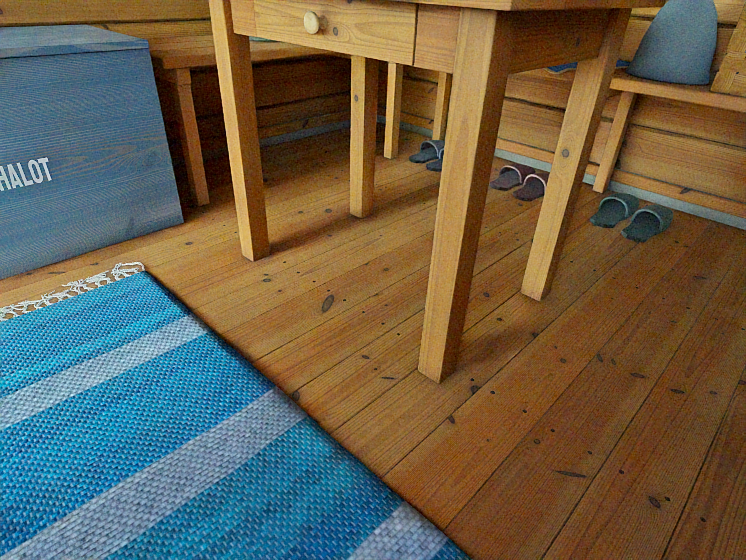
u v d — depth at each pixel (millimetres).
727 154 1521
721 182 1561
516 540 664
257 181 1166
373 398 876
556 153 992
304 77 2098
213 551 628
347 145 2152
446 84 2080
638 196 1756
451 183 710
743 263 1369
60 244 1213
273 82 1997
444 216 743
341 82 2260
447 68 661
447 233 752
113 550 624
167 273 1203
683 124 1574
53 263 1220
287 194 1656
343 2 742
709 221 1608
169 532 647
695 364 991
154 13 1571
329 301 1128
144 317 1038
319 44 813
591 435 824
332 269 1250
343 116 2338
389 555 633
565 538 669
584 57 828
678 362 994
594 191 1798
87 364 910
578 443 809
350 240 1389
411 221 1513
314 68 2117
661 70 1248
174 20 1630
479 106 630
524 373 948
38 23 1368
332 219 1502
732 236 1517
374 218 1521
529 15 650
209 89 1811
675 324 1106
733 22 1394
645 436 827
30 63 1020
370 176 1461
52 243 1198
